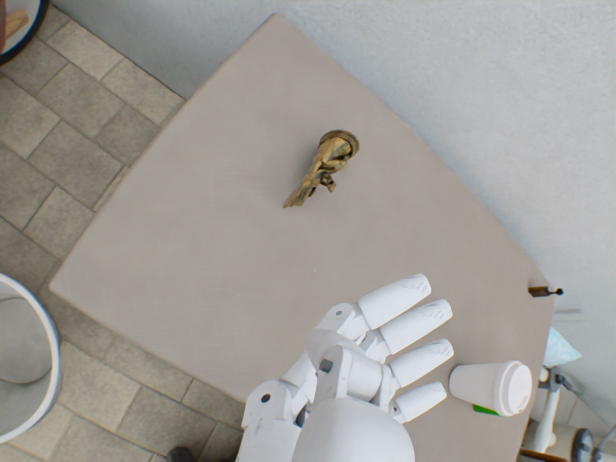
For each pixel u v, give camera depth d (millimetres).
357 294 512
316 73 550
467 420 584
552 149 593
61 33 843
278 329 446
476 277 652
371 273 531
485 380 501
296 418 117
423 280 139
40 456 661
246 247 445
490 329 651
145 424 803
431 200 624
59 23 843
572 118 517
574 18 388
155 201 401
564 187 647
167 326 383
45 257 761
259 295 442
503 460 625
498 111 592
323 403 74
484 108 603
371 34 585
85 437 724
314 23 614
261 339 433
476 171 745
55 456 678
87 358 769
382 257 546
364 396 79
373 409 69
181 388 865
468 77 567
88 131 856
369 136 578
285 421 105
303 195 452
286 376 124
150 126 943
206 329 404
